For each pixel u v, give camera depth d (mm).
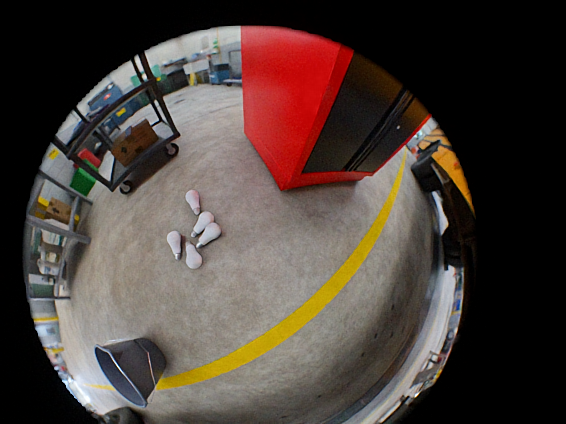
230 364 398
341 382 351
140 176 558
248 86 227
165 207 510
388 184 574
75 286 415
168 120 318
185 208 507
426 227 531
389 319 407
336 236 487
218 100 776
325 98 93
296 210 504
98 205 542
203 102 783
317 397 339
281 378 382
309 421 276
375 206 524
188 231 489
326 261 469
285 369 392
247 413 327
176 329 421
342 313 431
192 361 396
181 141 604
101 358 149
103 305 417
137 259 469
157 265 465
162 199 518
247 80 198
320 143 231
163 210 507
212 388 367
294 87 115
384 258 470
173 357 394
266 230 489
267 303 444
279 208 505
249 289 453
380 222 505
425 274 439
